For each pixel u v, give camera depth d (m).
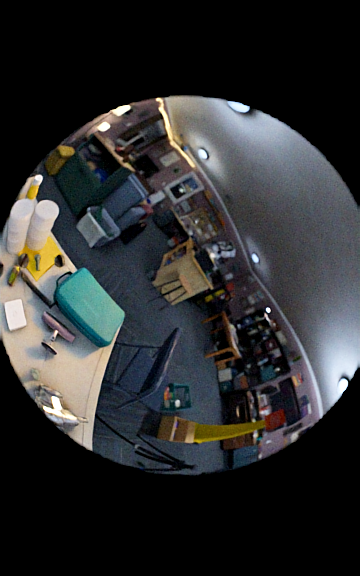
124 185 1.227
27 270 0.159
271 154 0.681
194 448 0.765
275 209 1.497
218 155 1.746
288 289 2.430
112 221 1.449
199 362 2.423
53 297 0.218
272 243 2.301
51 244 0.257
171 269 2.238
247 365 2.732
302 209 0.906
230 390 2.359
